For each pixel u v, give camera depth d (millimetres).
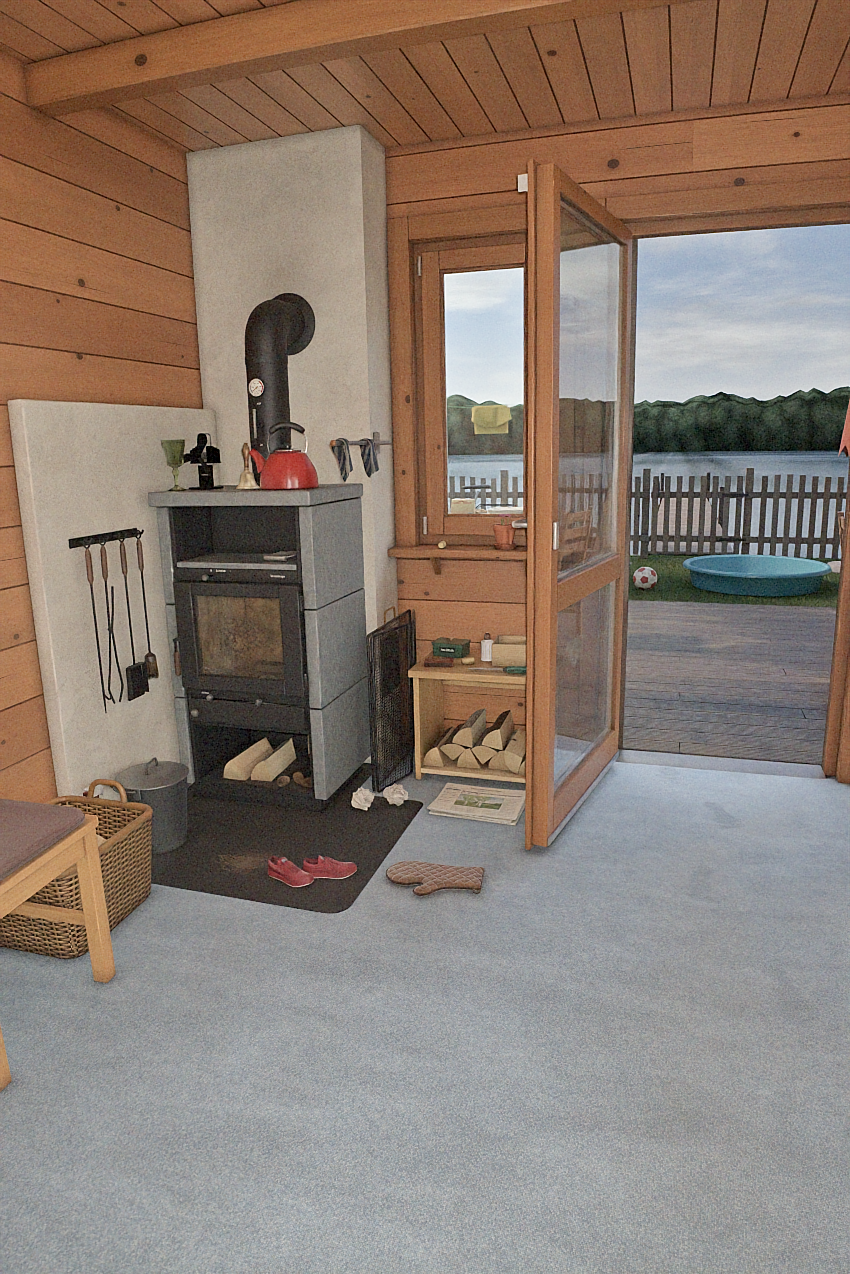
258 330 2814
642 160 2787
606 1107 1566
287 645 2750
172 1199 1380
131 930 2204
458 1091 1620
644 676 4504
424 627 3430
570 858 2546
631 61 2350
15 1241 1295
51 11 1970
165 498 2754
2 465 2272
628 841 2644
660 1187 1383
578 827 2752
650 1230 1302
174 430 2958
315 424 3101
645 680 4429
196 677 2892
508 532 3155
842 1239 1265
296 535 2674
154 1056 1730
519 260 3014
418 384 3256
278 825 2814
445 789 3043
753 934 2115
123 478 2696
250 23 2021
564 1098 1593
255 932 2189
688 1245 1272
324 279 2964
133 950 2113
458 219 3003
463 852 2604
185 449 3031
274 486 2665
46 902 2019
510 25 1909
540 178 2137
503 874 2462
